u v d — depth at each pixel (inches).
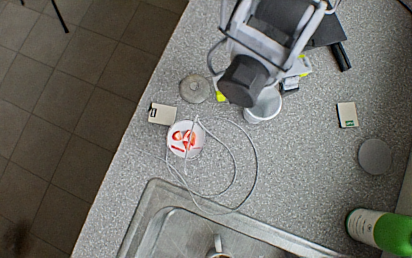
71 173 58.10
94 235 21.93
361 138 23.58
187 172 23.01
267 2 11.26
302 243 21.68
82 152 59.03
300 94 24.37
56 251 54.73
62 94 61.67
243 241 28.16
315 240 21.87
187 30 25.59
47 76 62.57
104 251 21.68
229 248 28.02
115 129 60.06
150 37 64.44
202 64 24.90
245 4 11.48
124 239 21.76
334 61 25.02
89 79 62.38
